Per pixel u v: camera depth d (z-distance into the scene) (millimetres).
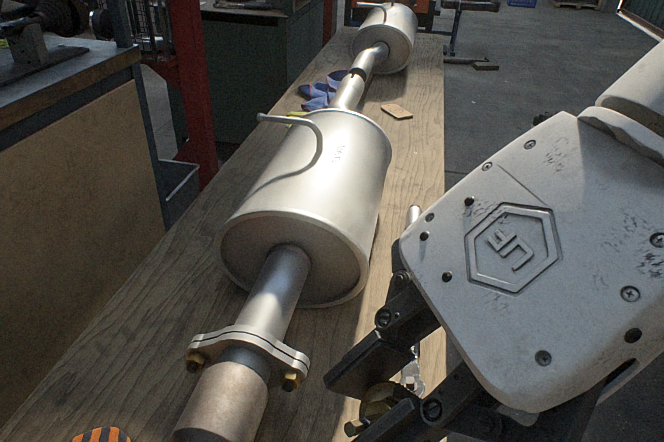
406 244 220
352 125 769
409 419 197
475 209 202
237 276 618
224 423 368
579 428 164
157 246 718
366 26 1411
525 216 185
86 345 557
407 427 200
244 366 416
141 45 1885
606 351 151
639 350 157
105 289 1236
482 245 192
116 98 1167
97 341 562
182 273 670
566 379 153
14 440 458
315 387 522
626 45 5359
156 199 1429
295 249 560
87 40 1230
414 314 222
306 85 1304
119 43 1178
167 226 1524
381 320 229
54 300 1051
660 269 147
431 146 1060
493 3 4618
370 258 716
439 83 1441
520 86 3939
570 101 3678
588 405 165
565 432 162
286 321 491
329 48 1728
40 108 928
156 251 708
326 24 2092
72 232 1078
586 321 154
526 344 162
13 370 962
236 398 388
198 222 775
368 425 211
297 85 1368
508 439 173
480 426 177
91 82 1063
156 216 1444
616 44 5379
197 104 2020
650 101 161
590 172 174
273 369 444
